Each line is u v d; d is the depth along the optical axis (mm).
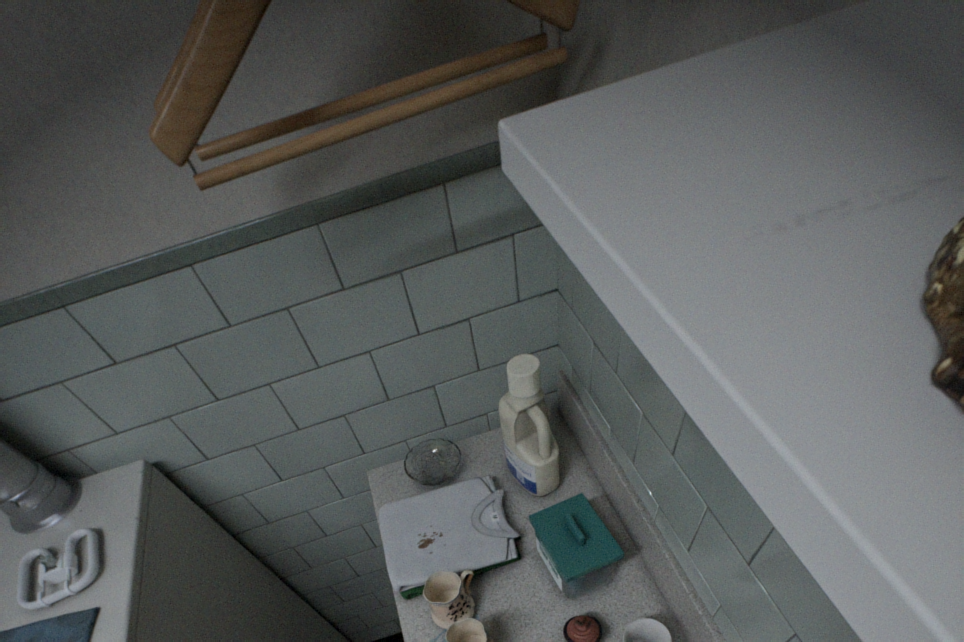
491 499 888
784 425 114
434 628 816
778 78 200
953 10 206
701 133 188
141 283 650
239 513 1047
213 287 677
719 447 135
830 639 437
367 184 628
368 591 1457
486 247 735
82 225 587
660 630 703
